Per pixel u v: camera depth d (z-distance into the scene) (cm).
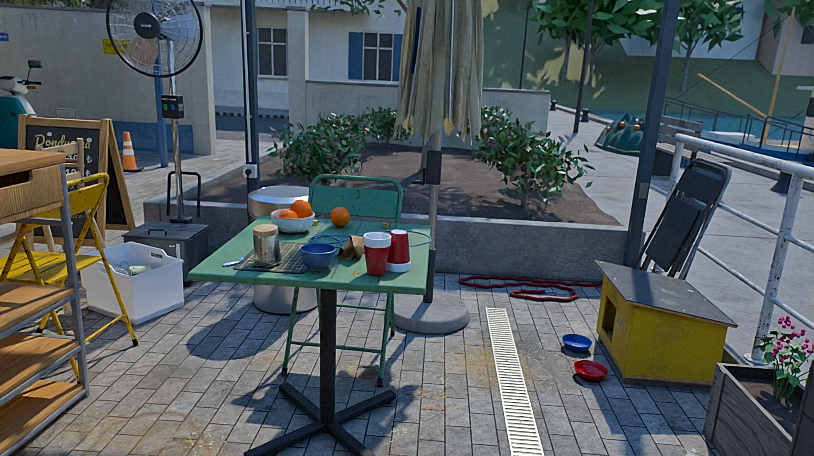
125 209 380.6
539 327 314.5
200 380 247.6
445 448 210.1
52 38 815.4
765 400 204.9
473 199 476.7
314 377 253.6
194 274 167.1
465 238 384.7
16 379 196.6
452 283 373.8
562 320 324.9
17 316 193.4
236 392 239.7
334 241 203.0
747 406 198.4
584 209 475.3
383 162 660.4
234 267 172.0
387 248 168.9
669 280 289.7
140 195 574.6
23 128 351.8
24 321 195.9
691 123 681.3
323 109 815.4
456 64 271.3
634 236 366.0
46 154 203.9
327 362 207.6
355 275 170.4
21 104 596.6
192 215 393.4
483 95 795.6
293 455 202.8
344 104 811.6
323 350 206.7
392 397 235.6
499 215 436.2
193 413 224.4
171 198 410.3
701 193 310.2
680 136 349.4
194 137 835.7
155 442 206.8
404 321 302.7
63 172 208.9
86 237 352.9
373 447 208.8
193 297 333.6
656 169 832.9
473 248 386.1
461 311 312.6
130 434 210.7
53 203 204.9
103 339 280.0
